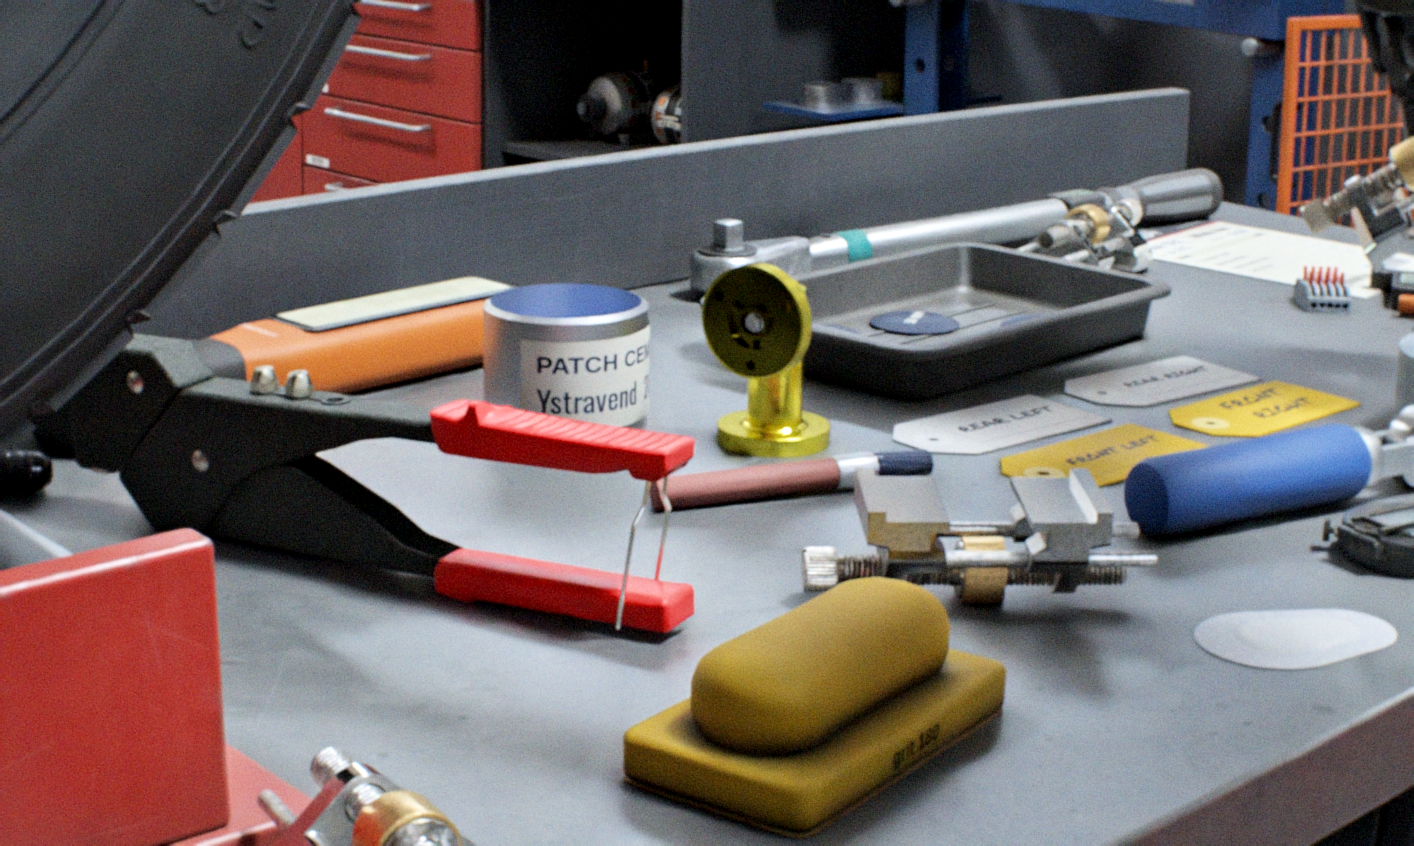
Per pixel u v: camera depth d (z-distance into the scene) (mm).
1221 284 1395
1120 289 1273
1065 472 1009
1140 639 819
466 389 1130
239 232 1155
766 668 678
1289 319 1309
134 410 903
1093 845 659
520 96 4326
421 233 1234
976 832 667
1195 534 933
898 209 1485
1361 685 776
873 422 1085
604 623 828
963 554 831
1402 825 903
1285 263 1456
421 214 1231
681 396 1124
